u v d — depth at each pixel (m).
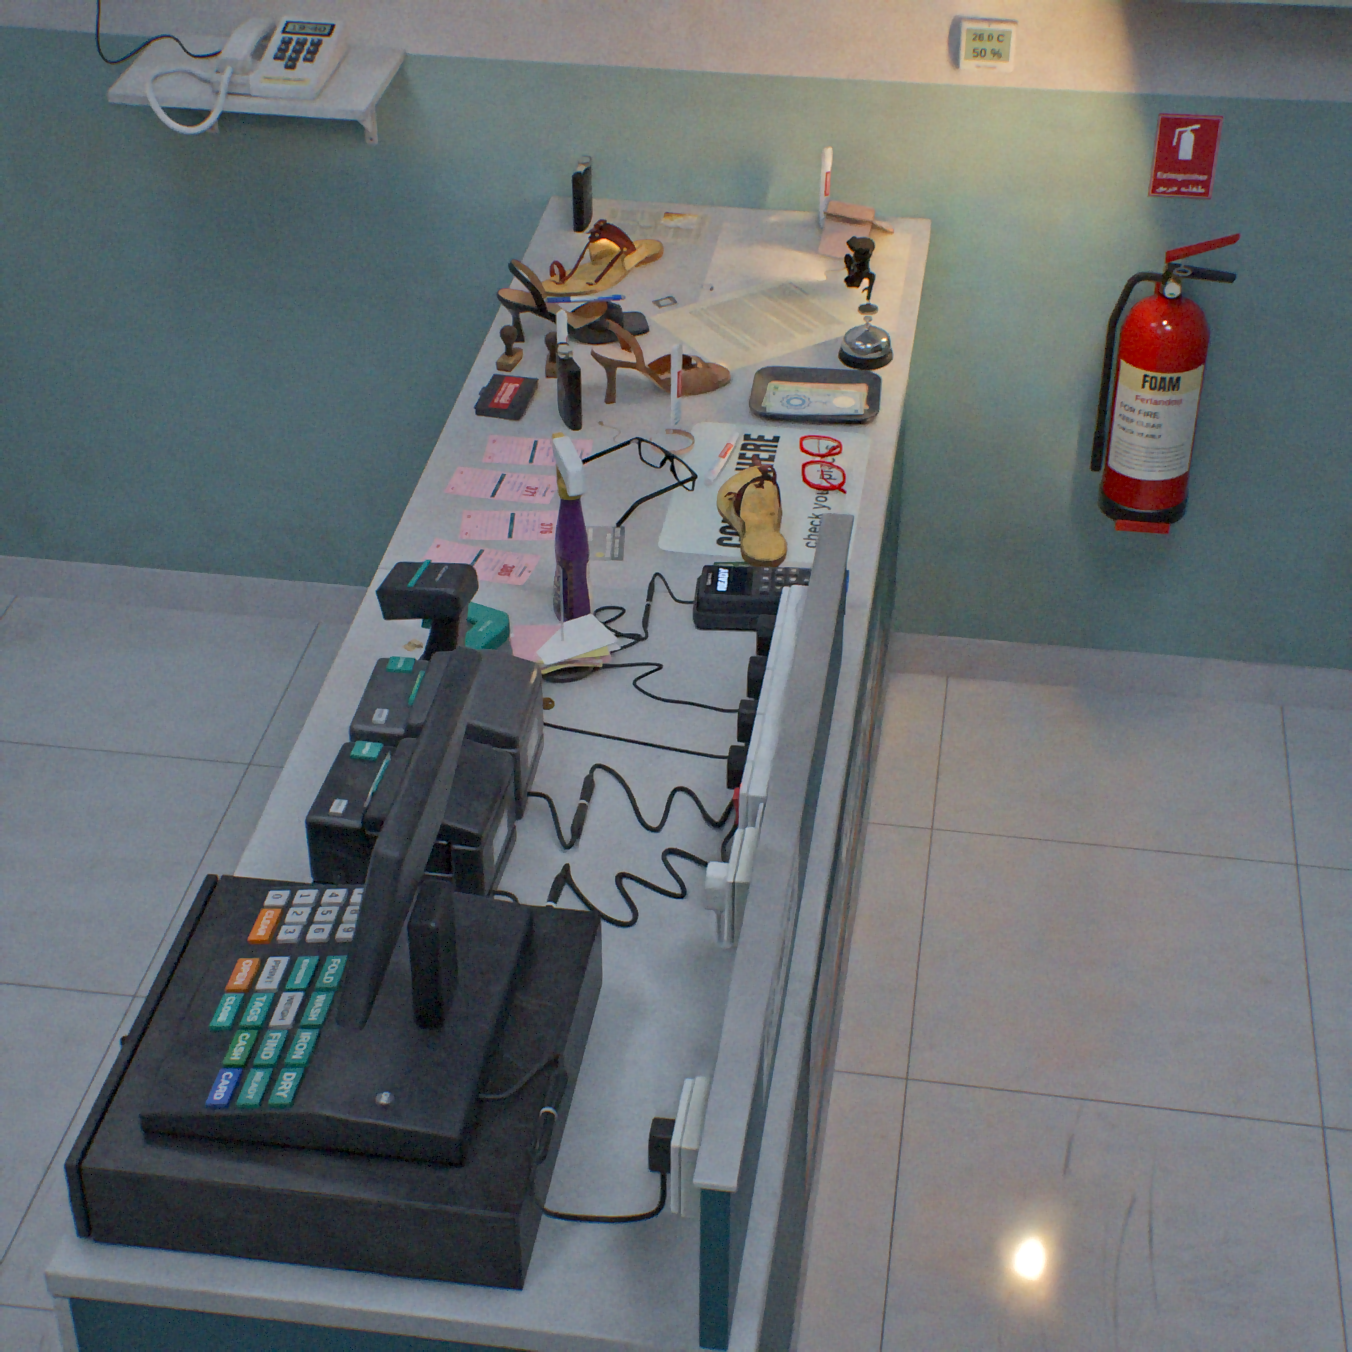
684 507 3.296
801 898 2.612
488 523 3.262
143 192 4.264
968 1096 3.665
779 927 2.268
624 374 3.611
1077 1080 3.694
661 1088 2.388
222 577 4.701
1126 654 4.482
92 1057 3.739
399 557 3.192
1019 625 4.491
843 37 3.911
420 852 2.146
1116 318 3.997
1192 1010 3.821
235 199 4.243
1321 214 3.958
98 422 4.552
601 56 3.991
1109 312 4.109
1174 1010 3.821
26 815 4.229
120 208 4.289
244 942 2.371
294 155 4.178
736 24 3.926
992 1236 3.441
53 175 4.273
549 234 4.012
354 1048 2.219
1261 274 4.031
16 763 4.352
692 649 3.015
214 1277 2.196
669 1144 2.136
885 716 4.465
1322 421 4.165
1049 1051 3.745
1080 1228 3.454
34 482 4.652
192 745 4.395
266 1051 2.222
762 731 2.589
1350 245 3.980
